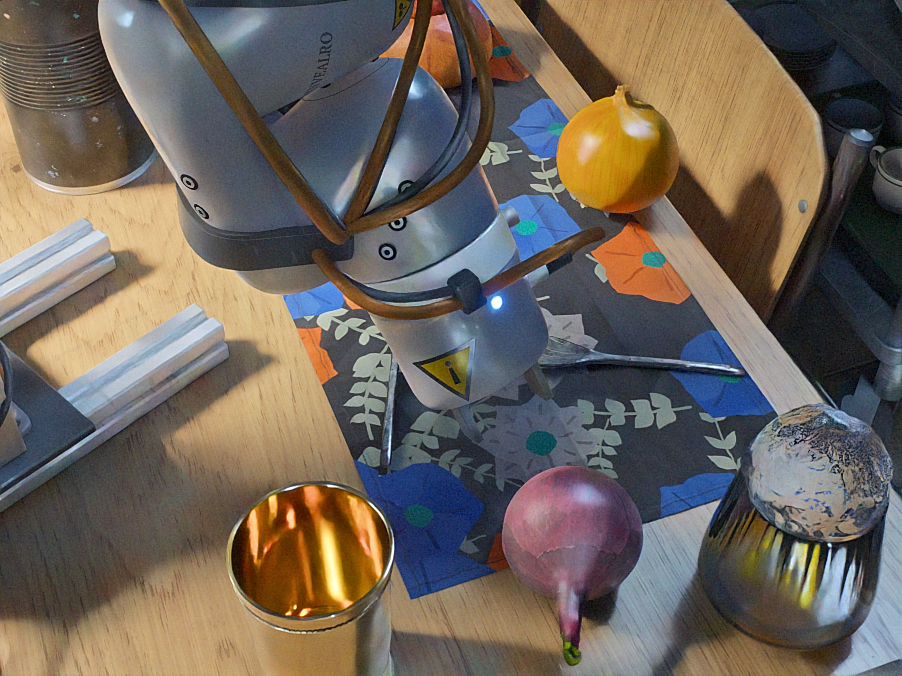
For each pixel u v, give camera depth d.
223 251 0.536
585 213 0.899
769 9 1.996
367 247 0.559
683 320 0.824
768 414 0.768
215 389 0.785
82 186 0.911
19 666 0.653
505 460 0.744
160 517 0.718
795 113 0.881
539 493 0.645
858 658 0.655
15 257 0.825
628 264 0.861
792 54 1.918
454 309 0.558
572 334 0.816
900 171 1.746
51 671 0.651
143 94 0.491
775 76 0.905
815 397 0.779
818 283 1.635
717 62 0.978
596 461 0.743
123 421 0.758
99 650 0.660
